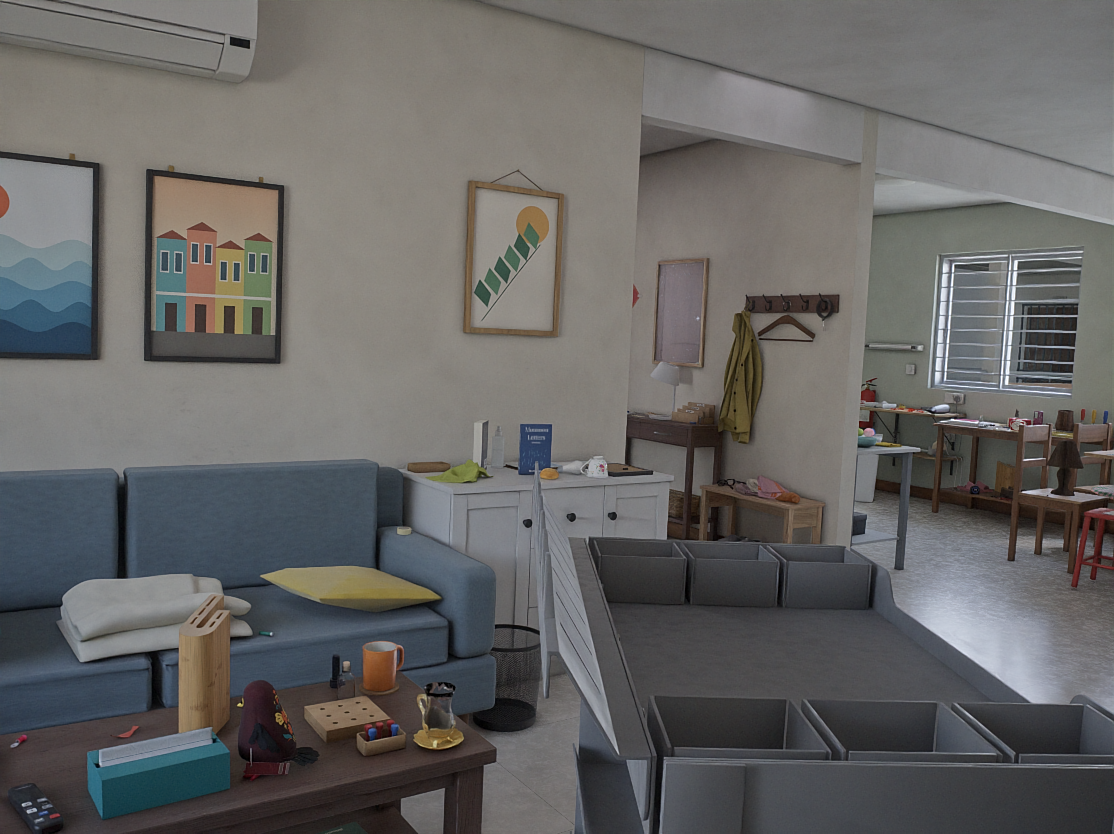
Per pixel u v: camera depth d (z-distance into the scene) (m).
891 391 8.612
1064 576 5.504
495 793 2.600
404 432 3.607
